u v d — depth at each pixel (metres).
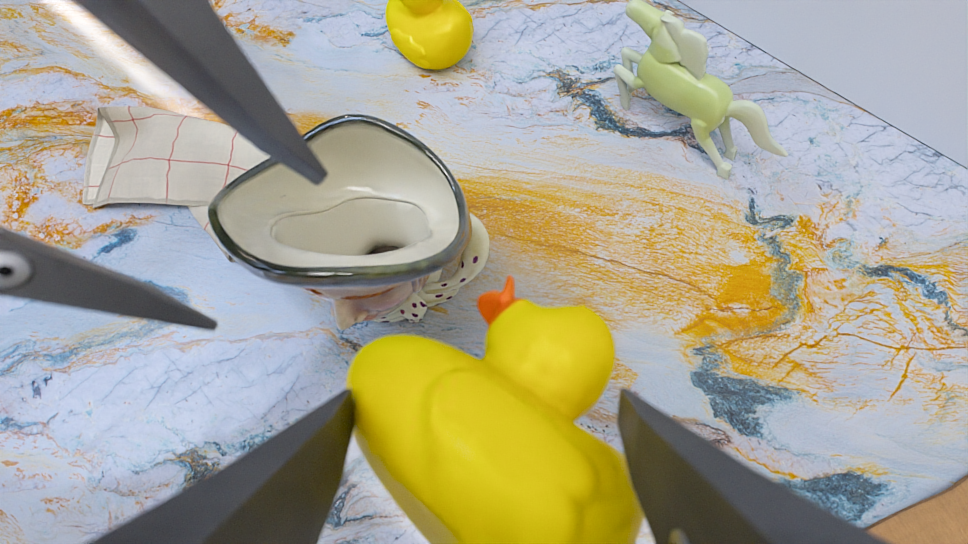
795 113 0.421
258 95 0.103
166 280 0.371
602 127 0.415
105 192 0.382
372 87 0.426
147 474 0.329
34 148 0.404
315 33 0.443
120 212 0.387
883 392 0.349
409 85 0.427
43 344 0.355
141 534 0.070
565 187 0.397
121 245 0.379
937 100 0.381
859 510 0.326
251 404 0.343
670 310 0.366
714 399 0.347
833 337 0.361
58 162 0.401
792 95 0.426
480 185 0.397
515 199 0.394
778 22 0.414
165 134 0.388
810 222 0.389
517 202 0.393
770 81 0.431
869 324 0.364
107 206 0.389
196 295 0.367
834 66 0.411
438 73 0.431
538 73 0.432
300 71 0.430
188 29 0.095
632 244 0.382
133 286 0.094
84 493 0.325
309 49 0.438
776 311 0.367
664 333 0.361
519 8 0.454
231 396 0.345
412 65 0.433
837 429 0.341
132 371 0.350
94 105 0.418
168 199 0.379
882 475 0.332
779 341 0.360
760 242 0.384
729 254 0.380
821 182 0.400
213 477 0.083
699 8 0.450
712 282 0.373
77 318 0.361
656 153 0.408
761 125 0.350
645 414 0.107
